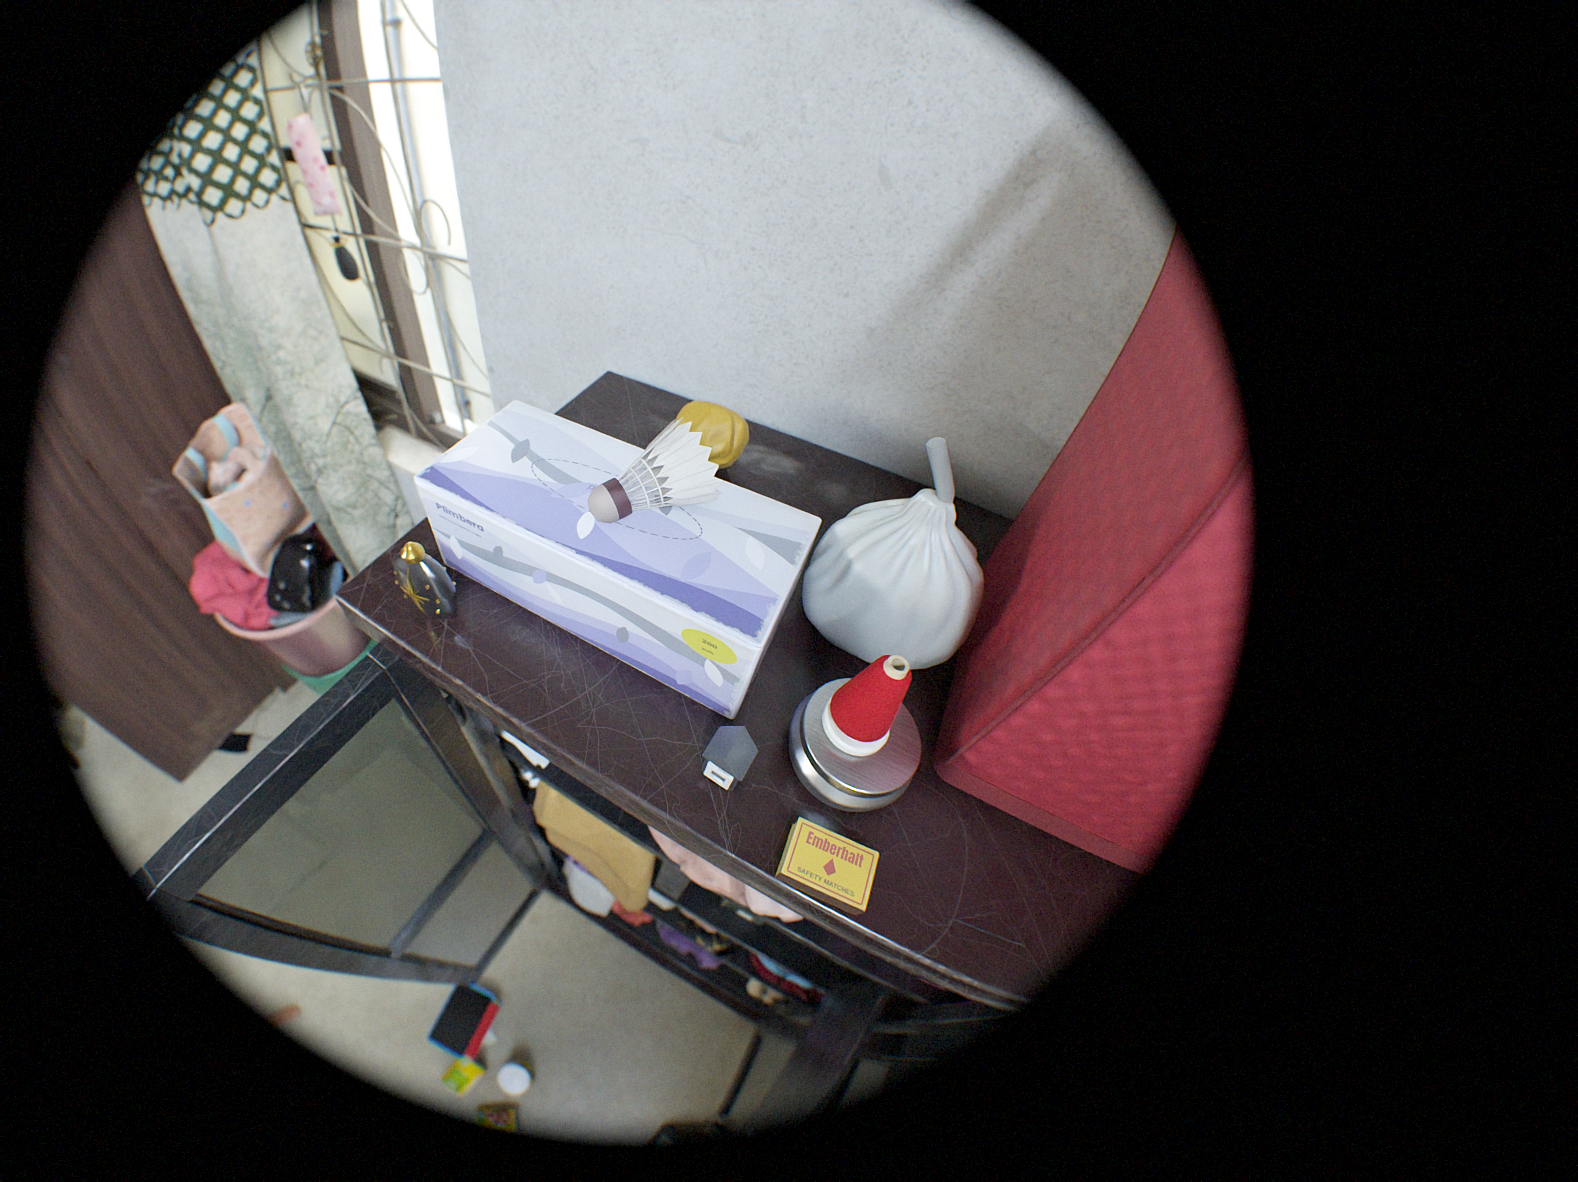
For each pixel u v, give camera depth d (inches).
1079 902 11.16
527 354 30.35
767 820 12.92
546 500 14.82
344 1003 48.68
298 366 37.17
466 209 26.01
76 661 44.68
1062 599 10.39
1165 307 9.77
